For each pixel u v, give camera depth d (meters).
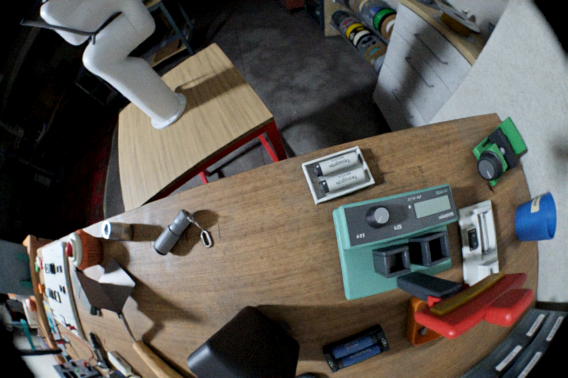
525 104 0.119
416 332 0.147
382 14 0.686
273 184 0.222
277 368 0.107
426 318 0.067
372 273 0.164
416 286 0.117
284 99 1.338
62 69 1.974
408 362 0.137
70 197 1.580
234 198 0.224
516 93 0.132
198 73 0.489
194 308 0.195
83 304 0.199
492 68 0.166
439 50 0.440
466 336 0.125
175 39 1.594
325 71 1.368
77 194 1.544
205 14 2.152
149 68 0.312
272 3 1.910
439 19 0.368
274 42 1.571
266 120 0.400
